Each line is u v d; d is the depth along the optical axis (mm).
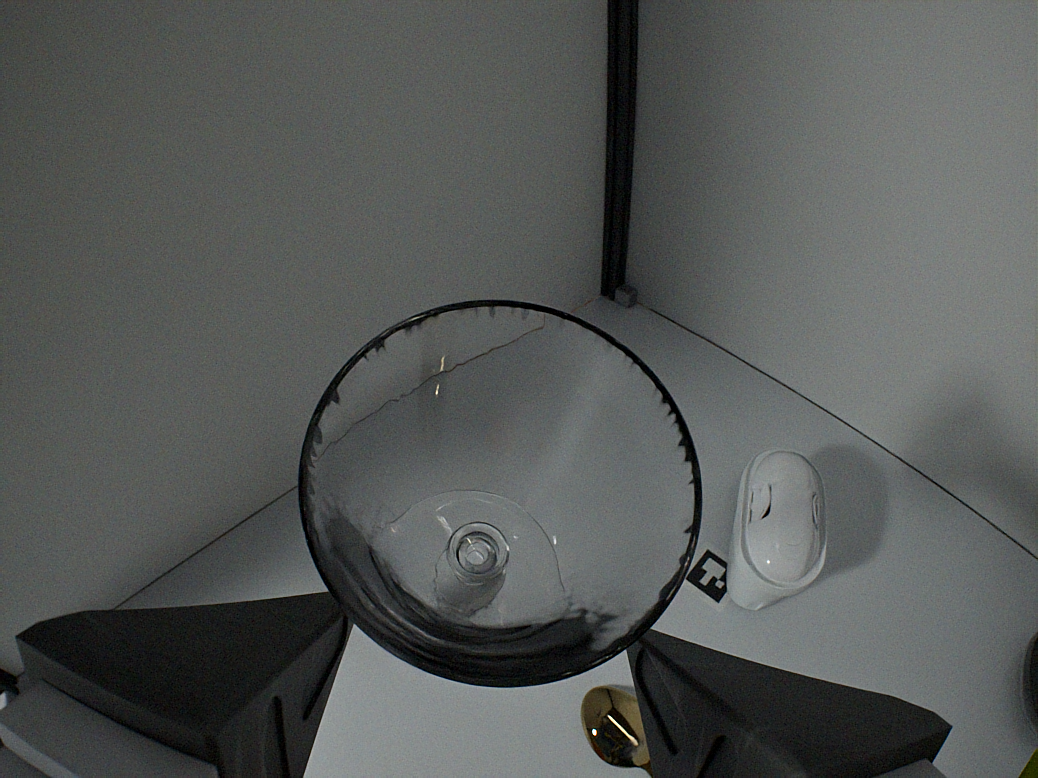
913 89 214
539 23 305
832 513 331
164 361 251
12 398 179
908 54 202
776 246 370
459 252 380
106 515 257
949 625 244
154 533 293
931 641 240
